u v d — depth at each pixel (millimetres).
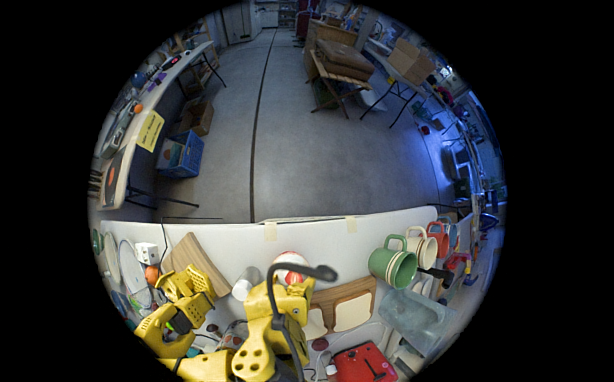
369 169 1117
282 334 57
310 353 202
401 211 289
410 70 379
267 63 1231
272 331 55
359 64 512
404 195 1141
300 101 1144
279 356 51
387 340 223
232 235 231
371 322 232
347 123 1166
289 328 66
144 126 254
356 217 275
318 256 243
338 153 1097
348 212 1037
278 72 1203
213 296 180
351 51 519
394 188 1131
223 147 992
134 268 152
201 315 115
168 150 708
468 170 1205
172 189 886
